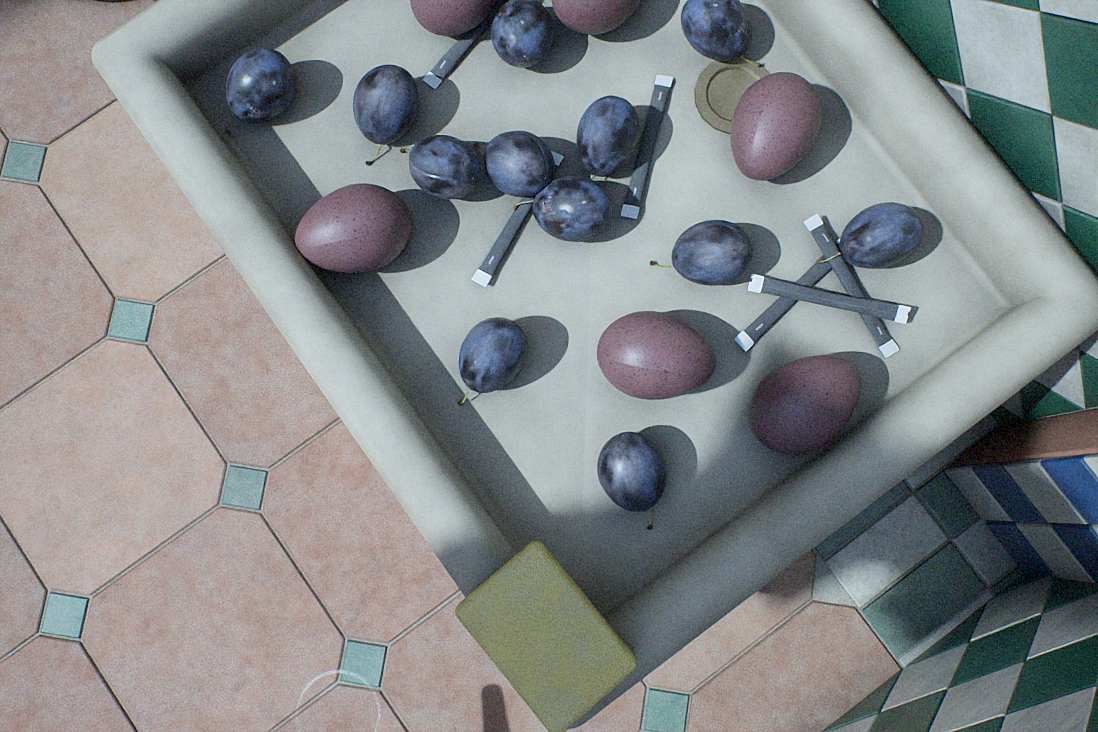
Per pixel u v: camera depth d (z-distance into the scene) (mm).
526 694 551
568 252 681
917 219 642
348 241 625
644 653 587
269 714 869
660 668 875
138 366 916
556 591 559
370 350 642
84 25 968
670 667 875
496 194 687
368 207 626
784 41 705
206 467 902
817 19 660
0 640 878
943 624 883
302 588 885
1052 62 556
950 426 610
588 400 665
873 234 641
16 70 961
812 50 689
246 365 916
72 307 925
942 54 639
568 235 653
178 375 915
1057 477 711
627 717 869
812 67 700
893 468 605
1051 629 747
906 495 901
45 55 963
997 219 634
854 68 656
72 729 866
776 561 598
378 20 707
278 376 915
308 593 885
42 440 905
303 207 686
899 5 645
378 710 869
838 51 660
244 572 887
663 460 630
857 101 679
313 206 638
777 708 870
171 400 911
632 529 652
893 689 844
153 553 892
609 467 618
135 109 644
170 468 902
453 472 614
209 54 681
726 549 601
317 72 701
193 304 925
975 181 634
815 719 868
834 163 691
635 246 682
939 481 901
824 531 605
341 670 876
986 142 646
